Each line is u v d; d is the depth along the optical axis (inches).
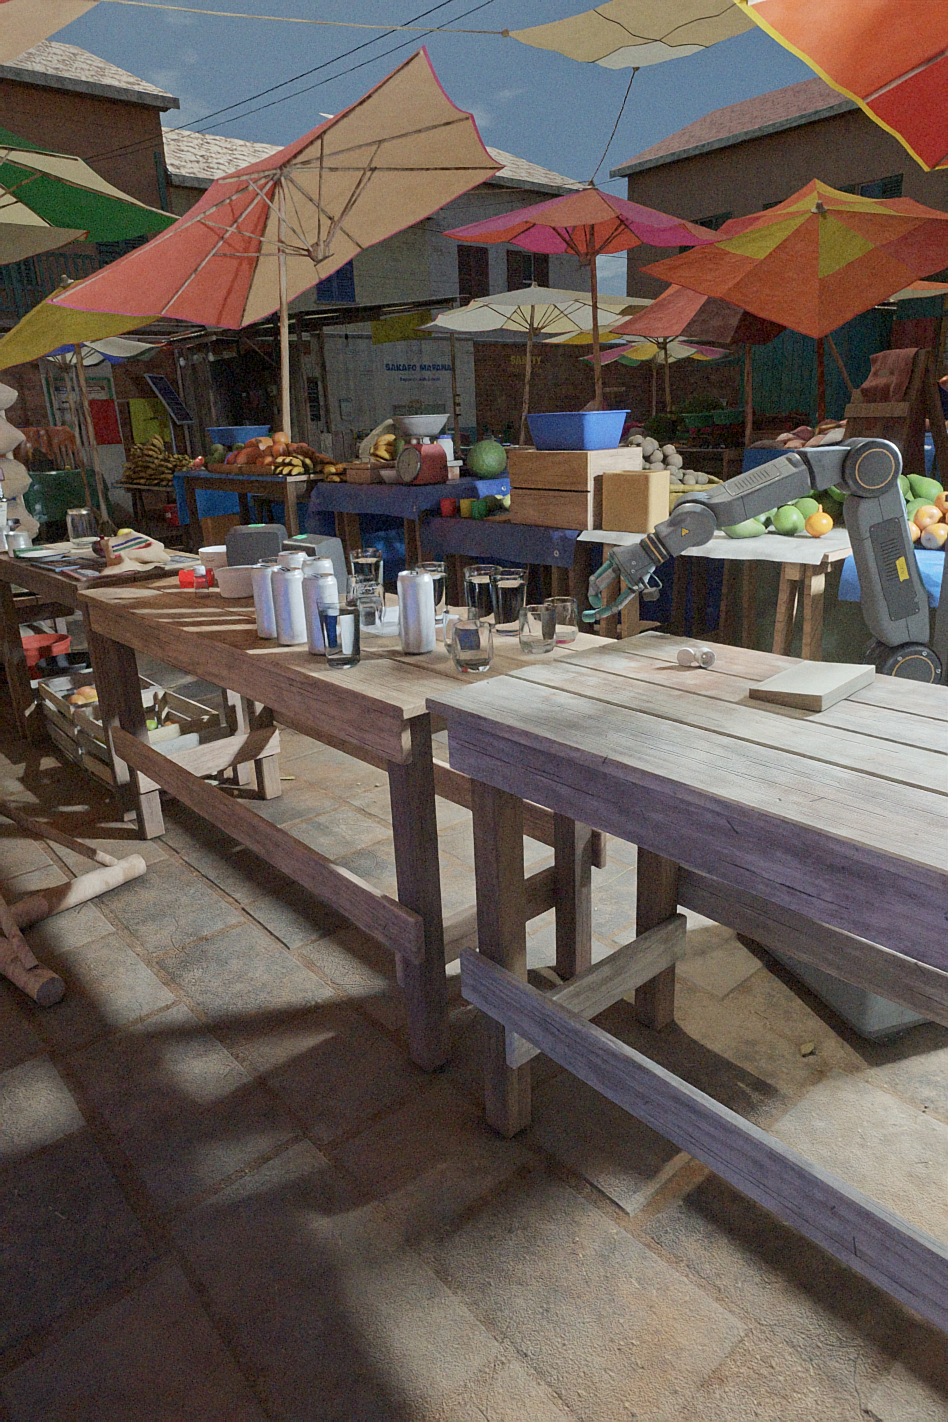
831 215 262.96
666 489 118.86
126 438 449.52
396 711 54.70
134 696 100.34
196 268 190.75
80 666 148.15
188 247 179.33
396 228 214.73
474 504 142.69
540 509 130.75
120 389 442.72
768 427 341.83
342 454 397.74
